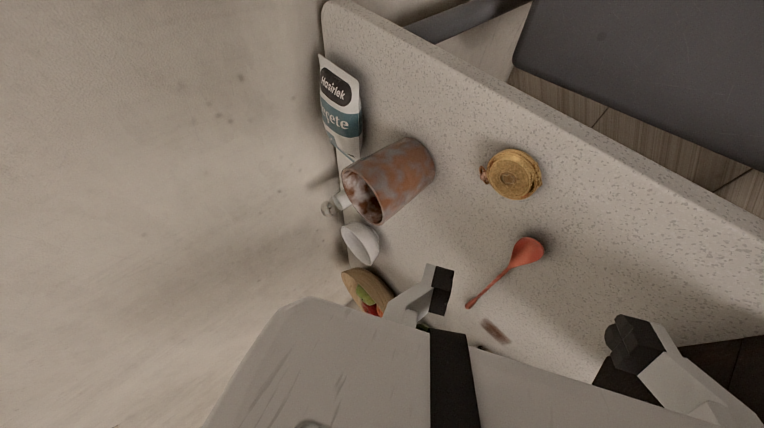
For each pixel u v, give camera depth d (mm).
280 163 494
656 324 118
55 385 466
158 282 477
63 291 375
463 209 353
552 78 434
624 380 258
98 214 344
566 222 255
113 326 471
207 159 396
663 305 230
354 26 319
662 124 368
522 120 233
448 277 134
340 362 87
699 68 317
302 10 356
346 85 352
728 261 182
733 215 176
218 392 969
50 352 420
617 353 120
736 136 325
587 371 346
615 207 216
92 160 305
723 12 285
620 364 117
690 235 190
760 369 174
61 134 275
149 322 523
